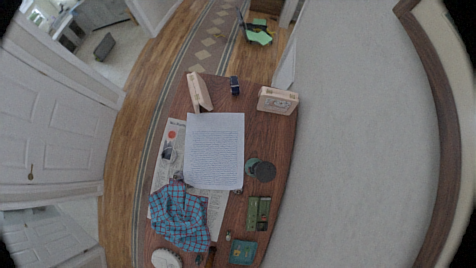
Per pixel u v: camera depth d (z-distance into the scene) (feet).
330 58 1.065
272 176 0.964
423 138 0.223
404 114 0.333
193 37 4.958
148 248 1.452
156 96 4.581
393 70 0.377
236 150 1.641
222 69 4.674
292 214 1.261
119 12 4.519
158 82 4.667
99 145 3.833
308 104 1.512
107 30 5.510
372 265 0.264
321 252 0.645
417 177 0.228
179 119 1.711
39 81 1.111
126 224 3.897
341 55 0.878
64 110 2.169
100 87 3.332
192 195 1.543
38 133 1.374
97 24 4.946
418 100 0.245
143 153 4.278
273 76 4.320
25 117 0.899
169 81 4.647
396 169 0.351
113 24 5.567
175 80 4.646
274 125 1.683
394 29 0.287
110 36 4.395
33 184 1.128
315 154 1.162
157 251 1.369
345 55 0.820
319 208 0.875
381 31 0.392
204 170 1.612
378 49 0.459
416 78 0.238
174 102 1.747
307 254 0.770
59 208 3.764
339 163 0.801
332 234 0.633
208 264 1.114
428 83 0.175
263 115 1.703
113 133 4.414
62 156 2.266
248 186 1.583
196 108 1.492
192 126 1.690
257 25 4.873
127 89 4.675
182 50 4.857
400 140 0.352
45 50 0.952
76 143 2.792
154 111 4.487
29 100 0.939
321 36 1.243
